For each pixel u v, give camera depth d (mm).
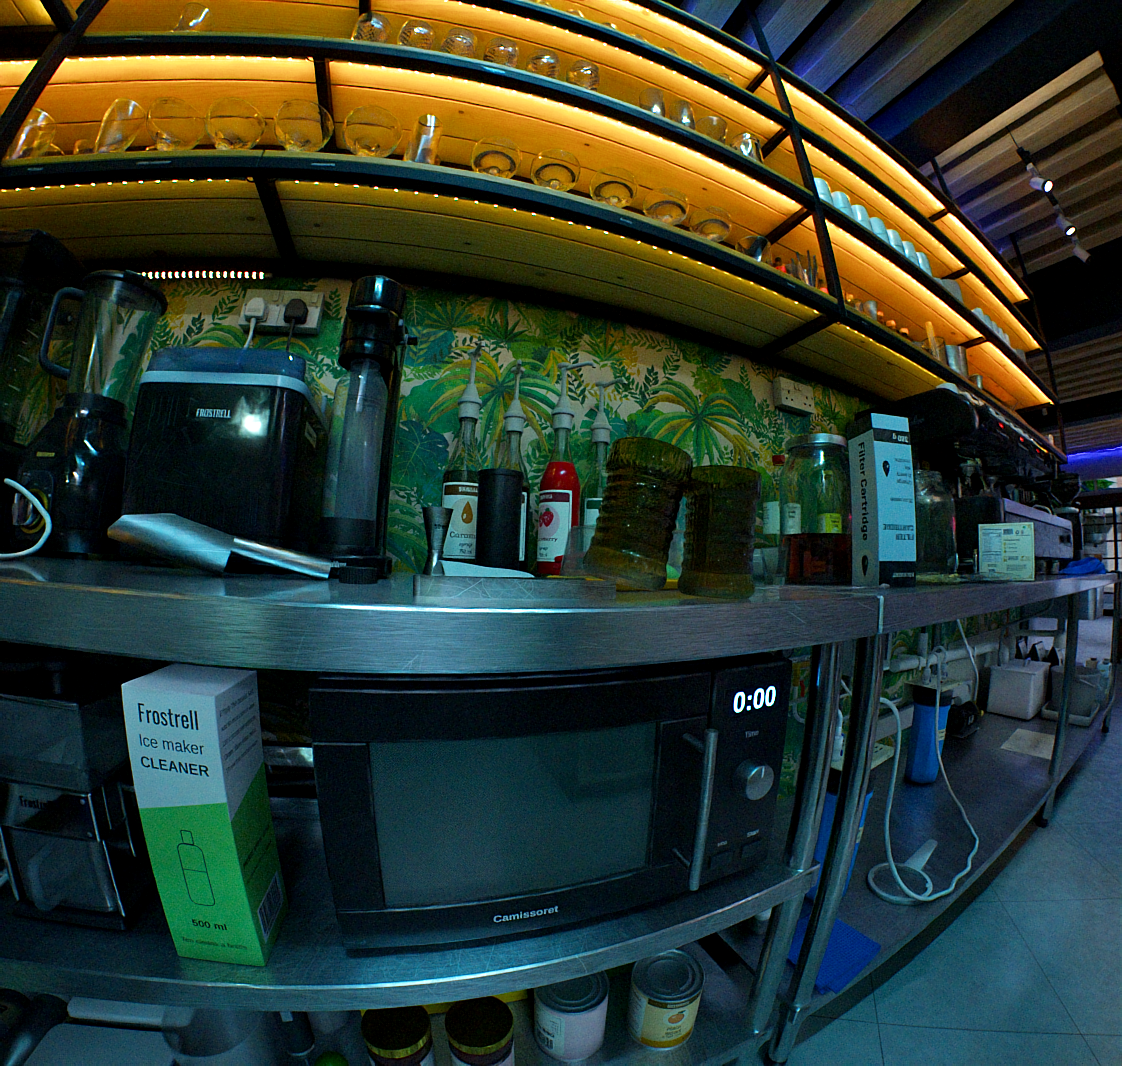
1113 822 742
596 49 788
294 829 451
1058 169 1191
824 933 432
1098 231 1424
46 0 242
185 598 221
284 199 582
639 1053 378
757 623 364
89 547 415
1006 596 585
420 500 865
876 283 1211
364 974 257
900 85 1133
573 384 991
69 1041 183
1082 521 1509
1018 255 1771
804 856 414
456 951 304
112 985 167
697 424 1102
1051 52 673
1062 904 558
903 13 835
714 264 773
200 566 351
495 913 318
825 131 1194
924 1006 458
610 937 334
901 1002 483
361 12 615
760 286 831
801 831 420
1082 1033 286
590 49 788
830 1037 454
